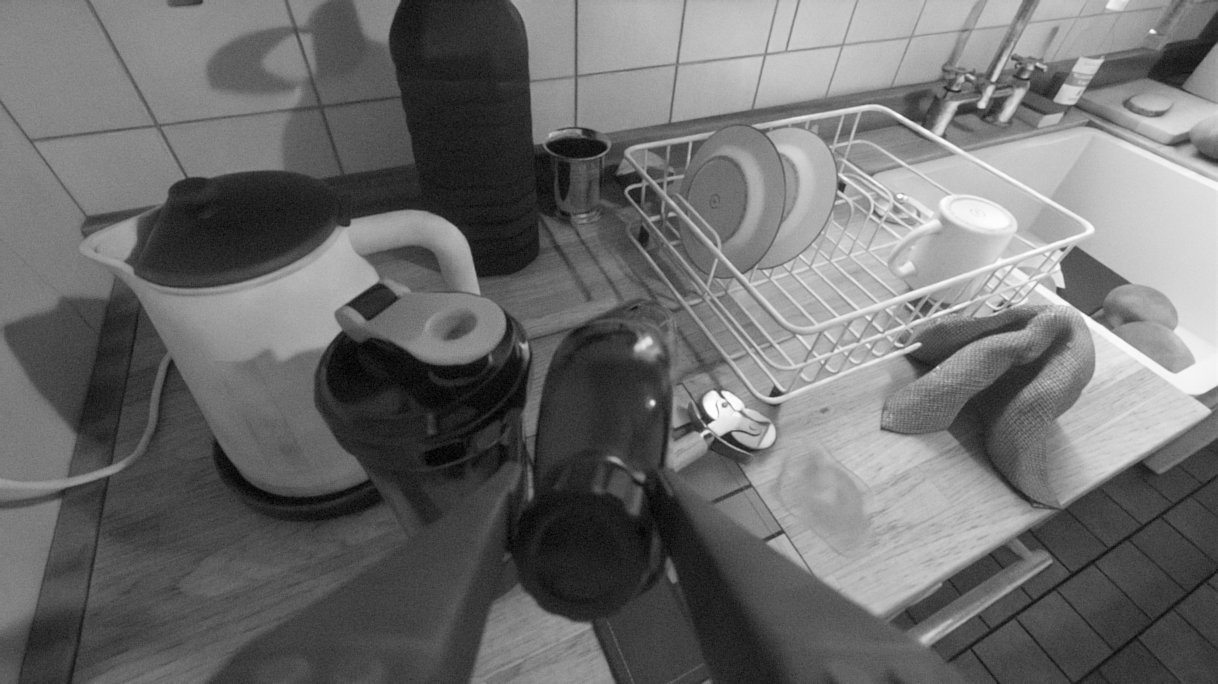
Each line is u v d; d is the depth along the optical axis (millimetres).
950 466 494
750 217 547
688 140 649
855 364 575
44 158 532
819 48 856
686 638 379
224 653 358
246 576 392
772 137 622
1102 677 1202
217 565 396
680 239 675
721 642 83
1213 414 1384
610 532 119
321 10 549
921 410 512
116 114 533
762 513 448
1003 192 1065
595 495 118
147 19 498
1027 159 1022
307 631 64
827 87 913
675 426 503
